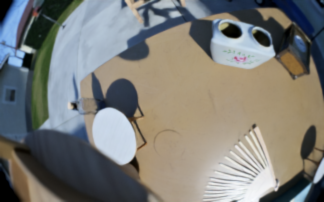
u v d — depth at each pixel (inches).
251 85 7.36
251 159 6.68
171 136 8.51
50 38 93.77
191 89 8.50
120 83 10.08
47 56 83.89
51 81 68.31
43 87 74.69
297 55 4.26
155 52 9.52
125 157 6.09
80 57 55.28
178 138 8.36
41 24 82.30
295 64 4.94
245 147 6.85
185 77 8.69
